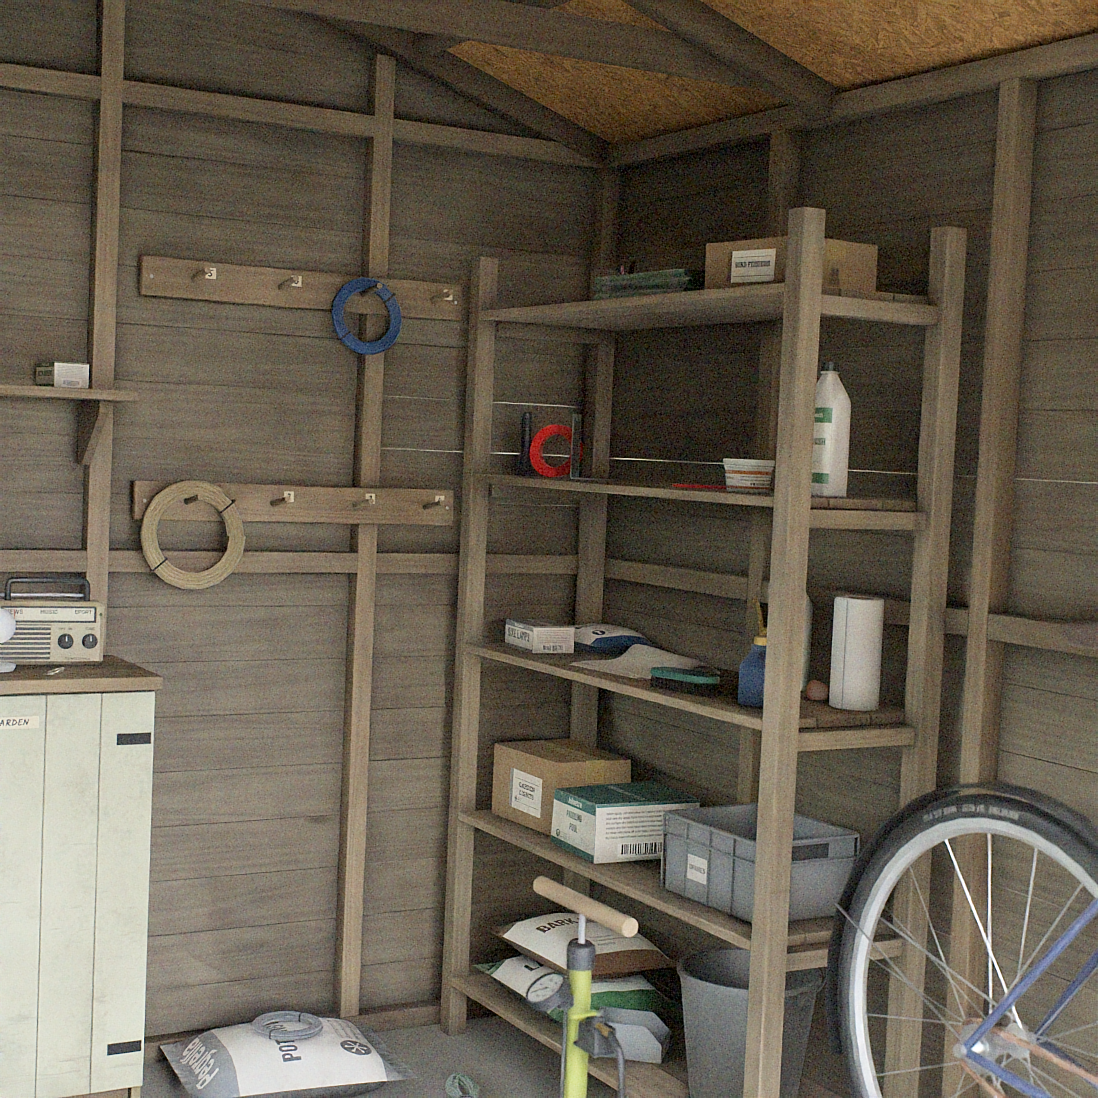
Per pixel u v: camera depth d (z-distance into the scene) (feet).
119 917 11.049
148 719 11.051
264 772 12.766
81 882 10.914
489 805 13.705
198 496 11.863
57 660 11.272
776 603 9.754
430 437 13.231
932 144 10.652
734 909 10.403
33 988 10.813
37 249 11.710
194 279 11.973
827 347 11.498
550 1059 12.783
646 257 13.385
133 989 11.127
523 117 13.254
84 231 11.854
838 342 11.402
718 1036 10.561
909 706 10.326
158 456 12.214
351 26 12.526
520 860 13.878
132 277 12.037
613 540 13.753
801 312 9.611
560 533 13.847
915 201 10.778
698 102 12.275
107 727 10.926
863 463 11.175
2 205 11.579
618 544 13.689
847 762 11.281
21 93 11.589
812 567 11.610
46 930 10.827
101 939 11.002
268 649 12.714
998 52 10.071
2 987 10.719
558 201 13.628
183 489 11.942
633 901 13.451
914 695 10.290
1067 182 9.708
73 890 10.893
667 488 10.748
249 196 12.404
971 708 10.100
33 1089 10.857
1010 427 9.985
